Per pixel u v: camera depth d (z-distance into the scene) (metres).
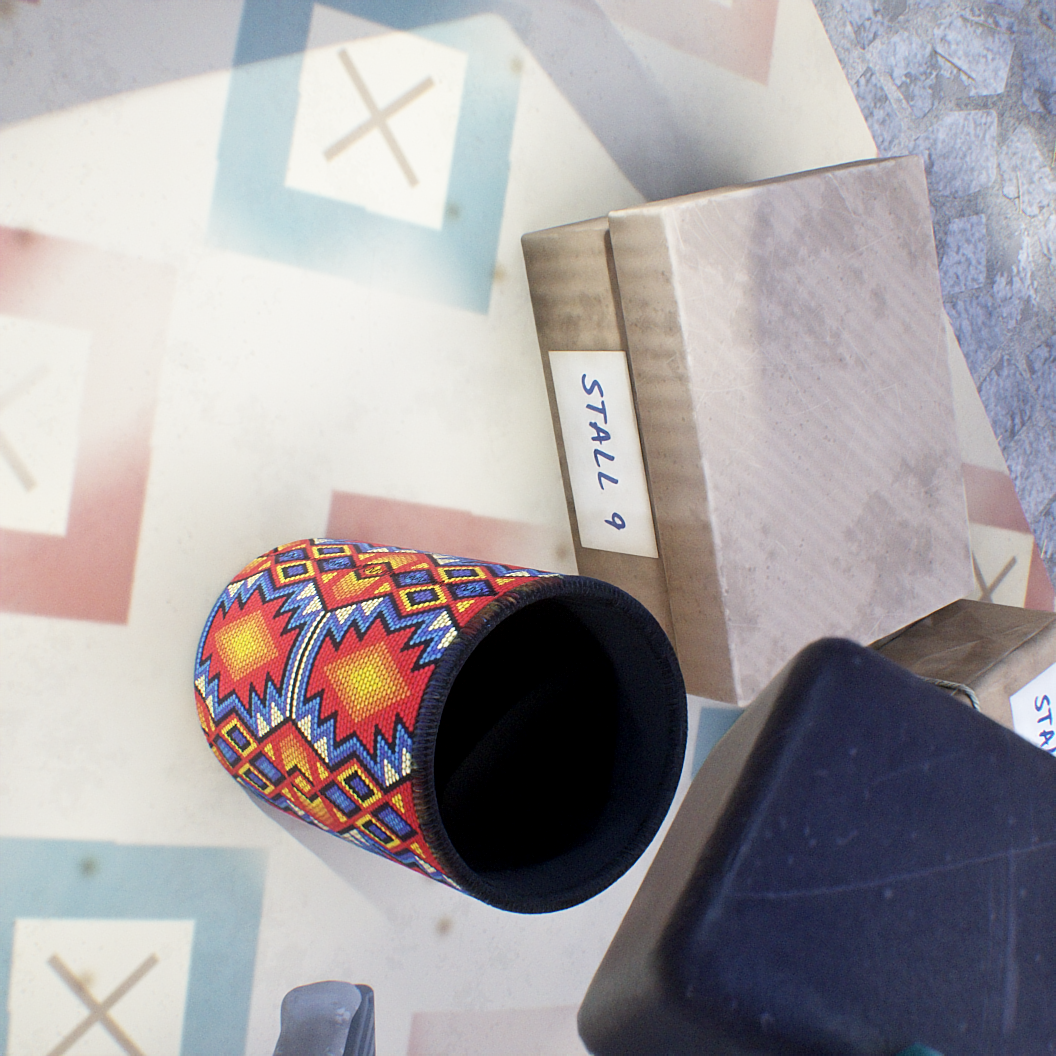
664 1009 0.086
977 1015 0.084
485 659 0.449
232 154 0.430
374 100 0.454
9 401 0.400
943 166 1.788
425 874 0.377
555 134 0.493
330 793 0.385
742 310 0.451
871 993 0.084
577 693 0.420
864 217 0.478
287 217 0.442
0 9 0.386
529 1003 0.520
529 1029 0.521
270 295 0.441
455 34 0.468
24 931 0.414
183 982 0.444
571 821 0.406
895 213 0.486
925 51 1.757
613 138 0.507
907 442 0.498
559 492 0.507
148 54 0.412
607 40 0.502
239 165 0.431
